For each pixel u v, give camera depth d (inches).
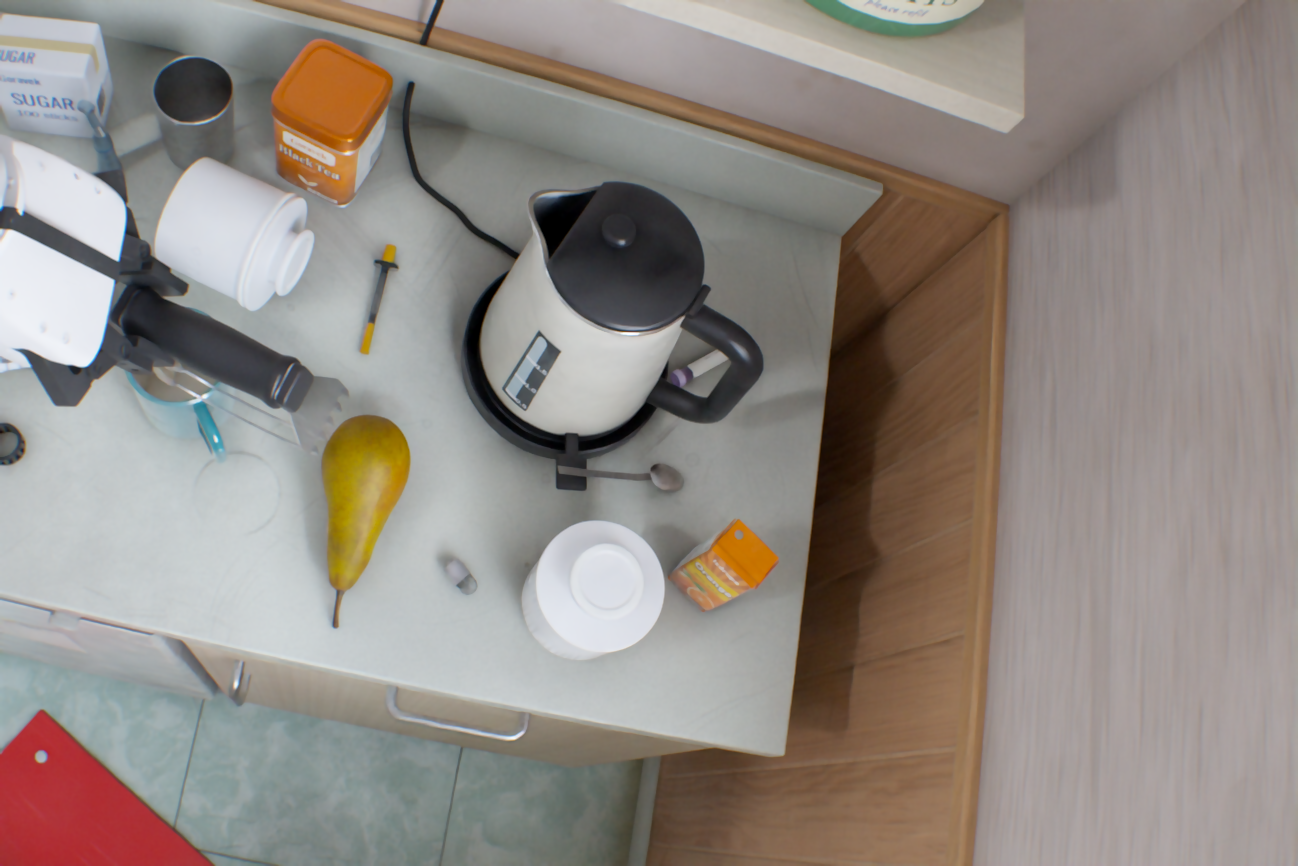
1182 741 27.27
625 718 37.21
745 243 43.68
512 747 60.55
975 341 42.52
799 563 40.50
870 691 44.15
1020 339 39.97
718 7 23.76
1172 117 33.56
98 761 63.40
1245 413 27.84
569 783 70.82
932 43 25.19
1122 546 31.64
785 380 42.45
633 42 37.60
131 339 24.60
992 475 39.14
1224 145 30.79
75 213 21.86
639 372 34.61
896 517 45.67
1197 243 31.21
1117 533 32.01
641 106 40.11
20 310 20.60
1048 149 39.31
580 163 42.69
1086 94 36.21
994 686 36.38
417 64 38.53
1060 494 35.34
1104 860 28.93
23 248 20.40
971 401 41.78
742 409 41.61
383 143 40.68
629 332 31.89
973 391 41.80
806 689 50.24
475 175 41.33
